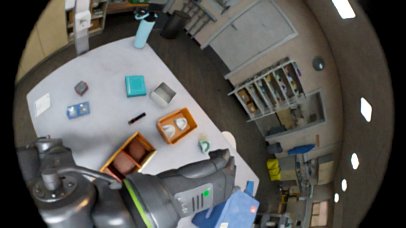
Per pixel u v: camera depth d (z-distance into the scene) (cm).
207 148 63.3
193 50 236.9
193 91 193.5
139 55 53.8
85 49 30.2
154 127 49.0
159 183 7.4
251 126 293.1
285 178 301.6
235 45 218.1
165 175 9.0
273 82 224.7
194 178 9.6
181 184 8.6
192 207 8.2
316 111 439.0
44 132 12.7
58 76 20.1
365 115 48.9
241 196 47.2
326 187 250.6
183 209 7.6
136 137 38.1
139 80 47.8
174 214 6.1
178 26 173.3
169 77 63.5
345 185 104.4
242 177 76.7
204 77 227.0
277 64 196.5
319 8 58.5
